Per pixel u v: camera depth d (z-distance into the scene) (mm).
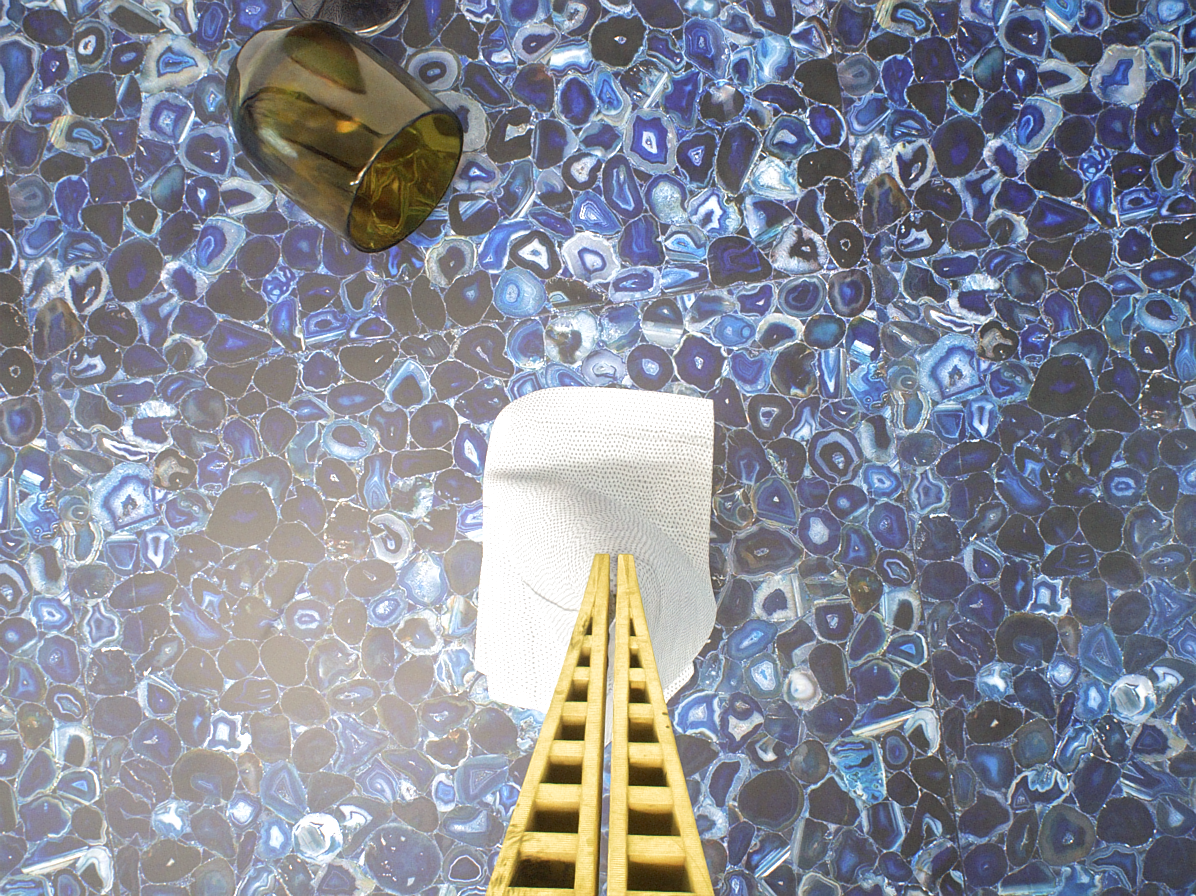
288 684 394
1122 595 406
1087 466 406
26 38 392
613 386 399
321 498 395
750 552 401
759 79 402
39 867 390
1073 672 405
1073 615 405
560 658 393
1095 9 407
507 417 392
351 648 395
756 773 400
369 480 396
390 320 396
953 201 405
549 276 399
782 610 401
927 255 404
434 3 398
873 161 404
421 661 396
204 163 394
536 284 399
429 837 396
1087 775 405
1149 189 408
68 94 393
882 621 403
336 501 395
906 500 403
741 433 401
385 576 396
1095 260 407
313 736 394
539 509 315
